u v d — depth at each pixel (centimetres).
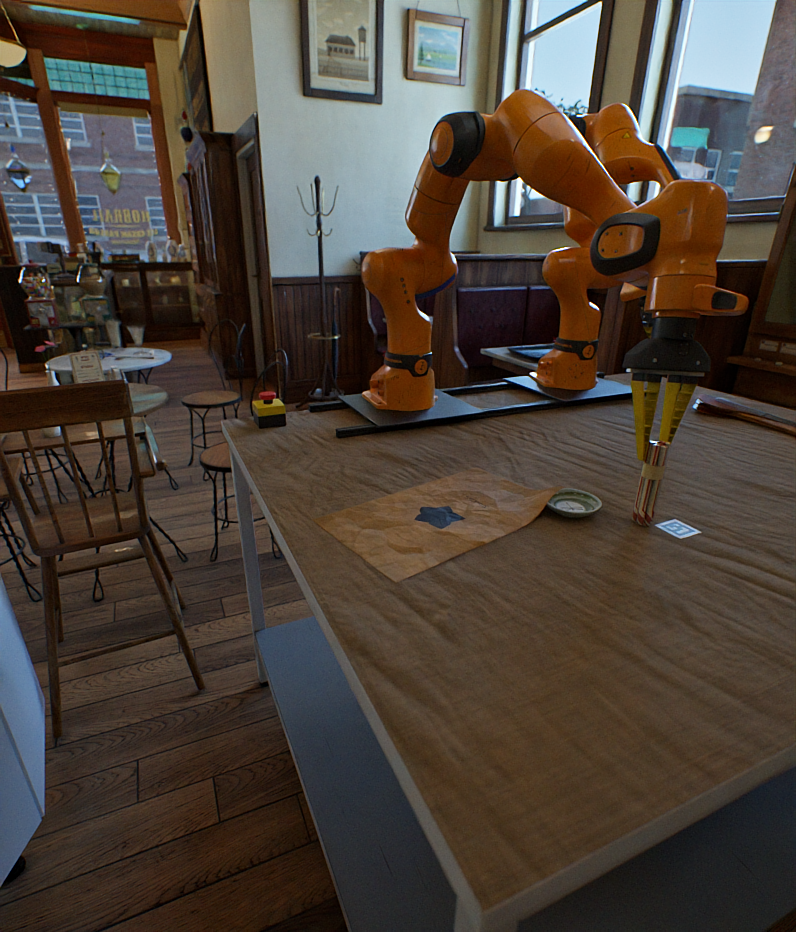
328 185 420.1
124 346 552.7
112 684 172.6
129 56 714.9
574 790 44.9
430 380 139.5
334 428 132.6
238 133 444.0
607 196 90.7
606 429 132.6
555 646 61.1
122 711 162.6
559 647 61.0
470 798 44.3
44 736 142.4
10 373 583.5
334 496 97.2
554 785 45.4
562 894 43.3
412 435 128.0
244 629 197.7
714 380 245.7
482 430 131.5
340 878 98.9
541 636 62.7
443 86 425.8
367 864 101.2
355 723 131.1
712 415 142.7
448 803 43.9
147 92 760.0
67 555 243.8
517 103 89.7
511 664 58.5
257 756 148.5
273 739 153.7
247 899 116.1
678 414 83.1
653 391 79.9
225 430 132.9
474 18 416.1
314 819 111.2
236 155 479.1
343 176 421.9
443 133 96.0
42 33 673.4
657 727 50.8
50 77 714.5
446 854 41.2
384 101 413.1
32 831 118.9
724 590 71.0
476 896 37.6
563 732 50.3
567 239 385.1
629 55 316.4
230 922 112.2
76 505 165.2
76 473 138.0
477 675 57.0
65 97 706.0
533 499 93.4
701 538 83.6
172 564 237.4
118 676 175.8
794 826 108.2
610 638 62.4
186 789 139.4
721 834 106.6
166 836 128.4
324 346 432.8
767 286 219.3
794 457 115.6
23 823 115.9
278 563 238.5
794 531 85.7
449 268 129.0
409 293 125.8
